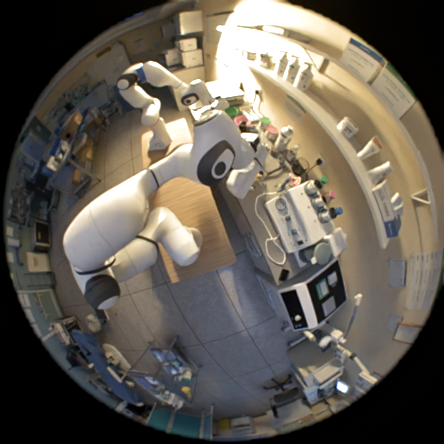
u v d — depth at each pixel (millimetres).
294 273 767
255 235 805
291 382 1057
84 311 1239
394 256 344
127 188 211
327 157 673
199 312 1469
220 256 823
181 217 859
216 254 825
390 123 173
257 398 992
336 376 450
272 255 785
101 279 179
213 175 287
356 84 203
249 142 335
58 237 1472
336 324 969
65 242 122
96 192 1713
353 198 599
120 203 183
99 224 156
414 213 195
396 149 211
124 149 1888
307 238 665
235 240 1667
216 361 1292
